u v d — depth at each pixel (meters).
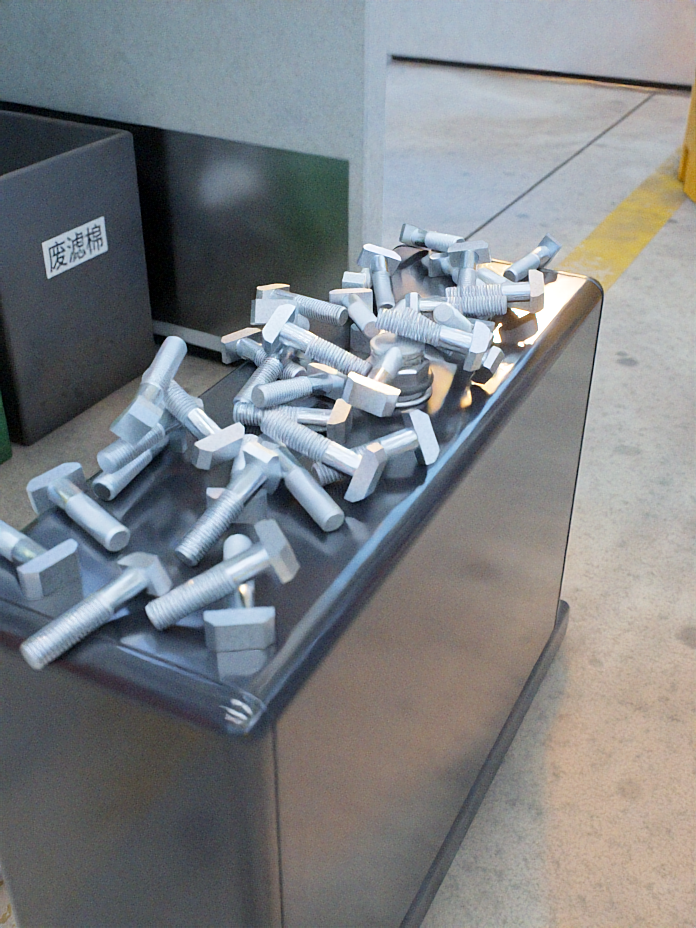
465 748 0.659
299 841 0.423
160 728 0.376
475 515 0.541
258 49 1.096
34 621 0.398
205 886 0.415
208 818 0.390
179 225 1.263
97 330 1.232
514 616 0.693
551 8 2.699
